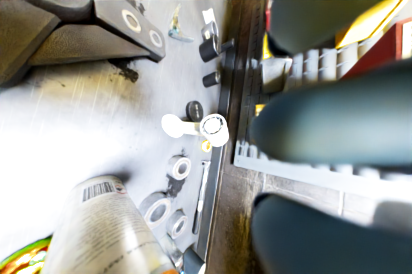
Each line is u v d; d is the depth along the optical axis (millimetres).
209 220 434
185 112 302
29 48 83
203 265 356
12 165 95
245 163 386
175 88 260
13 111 93
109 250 57
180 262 224
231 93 484
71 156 126
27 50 83
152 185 231
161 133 239
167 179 268
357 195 223
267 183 340
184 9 257
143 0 176
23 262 96
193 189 380
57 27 96
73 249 59
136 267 52
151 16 190
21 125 97
